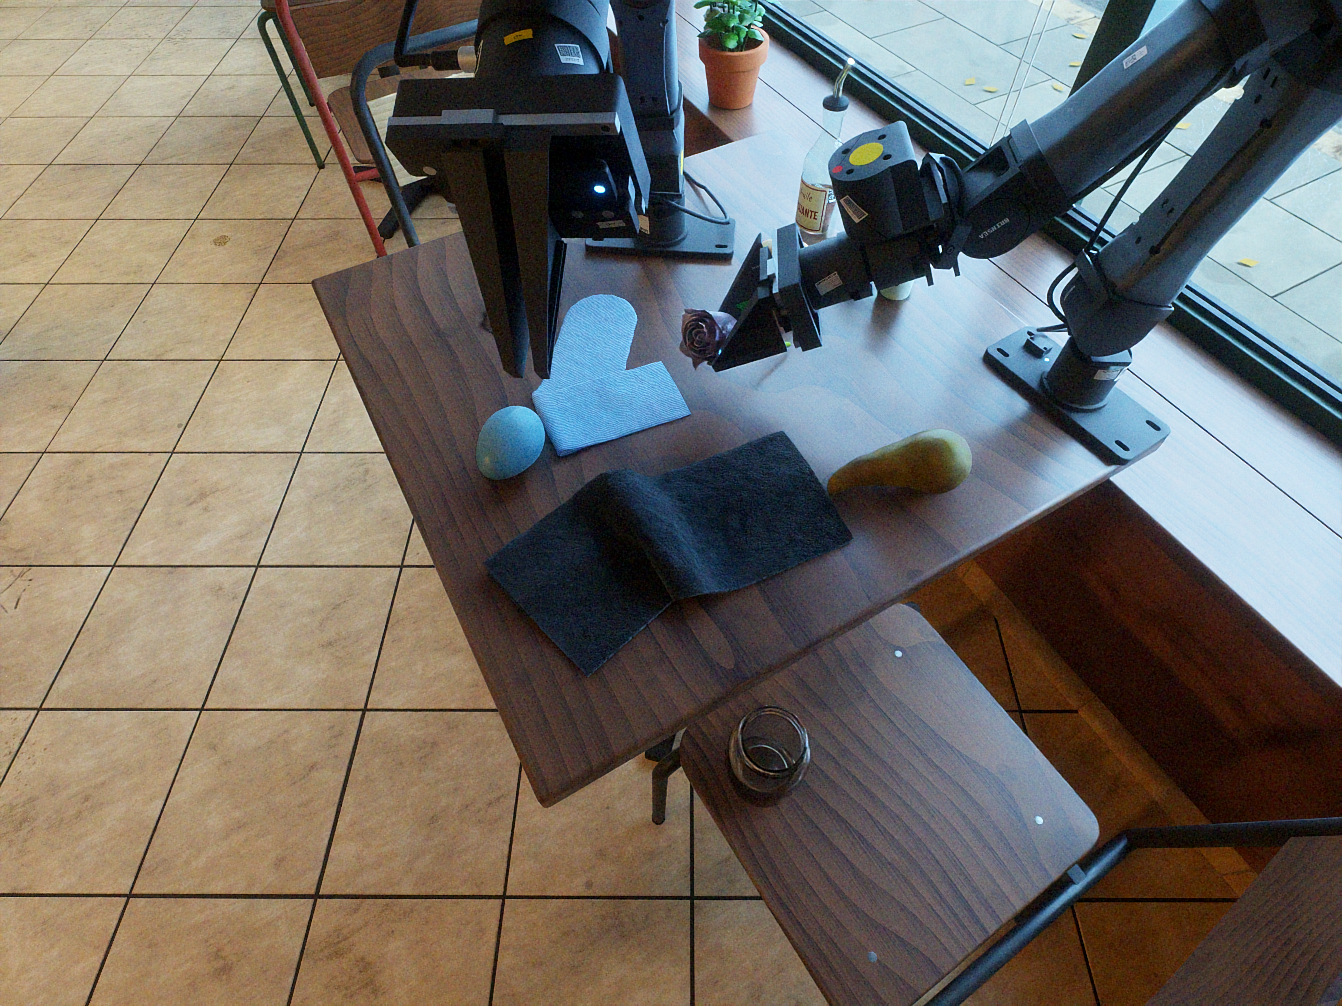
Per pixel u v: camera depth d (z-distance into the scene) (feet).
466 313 2.744
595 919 3.709
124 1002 3.518
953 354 2.605
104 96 8.599
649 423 2.412
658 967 3.589
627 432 2.391
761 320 2.107
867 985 2.313
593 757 1.799
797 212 2.951
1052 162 1.711
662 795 3.134
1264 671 3.097
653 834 3.938
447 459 2.341
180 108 8.431
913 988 2.308
